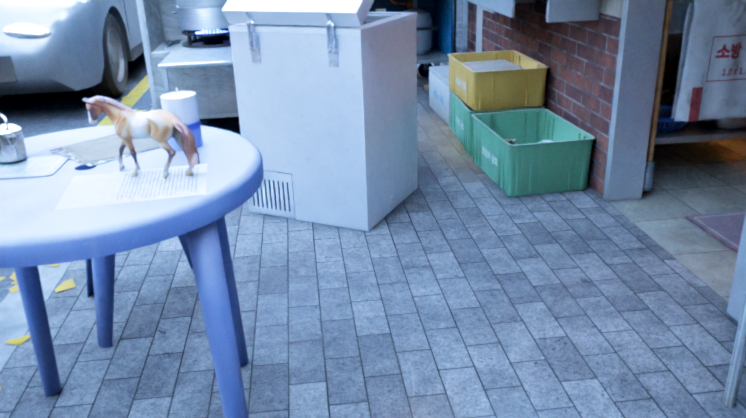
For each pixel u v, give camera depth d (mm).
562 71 3248
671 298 2117
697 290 2157
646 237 2531
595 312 2058
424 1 5236
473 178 3191
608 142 2816
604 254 2414
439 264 2388
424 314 2082
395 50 2669
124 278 2373
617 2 2645
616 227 2624
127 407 1717
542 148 2883
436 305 2129
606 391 1709
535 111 3389
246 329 2038
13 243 1035
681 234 2545
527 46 3711
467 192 3026
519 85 3373
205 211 1167
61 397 1764
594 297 2140
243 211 2911
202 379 1815
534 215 2760
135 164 1277
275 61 2572
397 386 1759
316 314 2105
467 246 2515
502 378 1774
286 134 2672
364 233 2655
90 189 1229
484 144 3204
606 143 2835
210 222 1182
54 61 4255
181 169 1317
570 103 3181
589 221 2685
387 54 2606
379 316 2081
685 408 1639
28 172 1325
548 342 1919
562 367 1808
